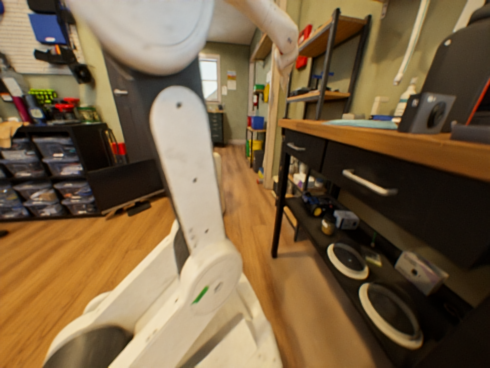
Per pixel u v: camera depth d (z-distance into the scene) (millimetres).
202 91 211
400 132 261
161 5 127
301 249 1115
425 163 198
